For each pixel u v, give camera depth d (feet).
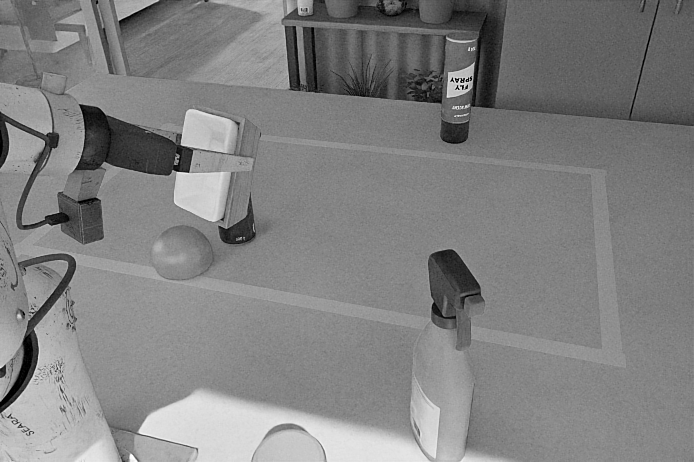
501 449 2.447
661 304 3.110
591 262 3.402
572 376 2.742
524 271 3.353
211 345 2.959
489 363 2.818
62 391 1.828
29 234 3.772
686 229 3.632
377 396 2.680
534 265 3.393
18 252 3.620
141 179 4.290
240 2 17.439
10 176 4.375
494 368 2.793
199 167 1.999
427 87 6.405
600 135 4.650
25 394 1.745
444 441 2.284
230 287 3.308
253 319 3.099
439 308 2.065
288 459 1.678
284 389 2.726
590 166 4.271
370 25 6.391
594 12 5.127
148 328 3.066
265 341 2.971
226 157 2.095
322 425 2.564
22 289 0.925
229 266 3.459
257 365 2.846
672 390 2.664
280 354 2.899
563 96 5.585
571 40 5.301
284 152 4.562
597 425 2.527
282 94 5.464
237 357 2.890
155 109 5.269
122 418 2.620
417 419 2.392
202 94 5.513
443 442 2.289
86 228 1.932
